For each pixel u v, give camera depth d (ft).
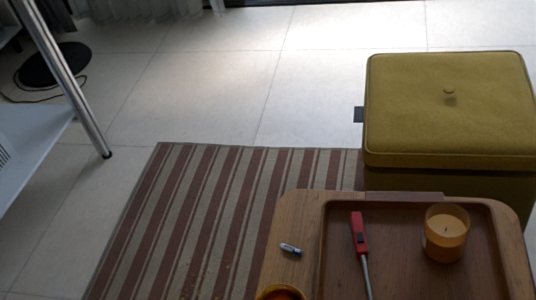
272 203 4.912
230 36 7.417
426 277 2.634
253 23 7.592
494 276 2.578
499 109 3.452
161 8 7.772
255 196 5.015
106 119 6.390
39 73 7.298
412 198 2.921
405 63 3.992
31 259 4.901
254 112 6.028
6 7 7.623
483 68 3.820
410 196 2.934
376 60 4.122
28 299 4.564
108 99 6.711
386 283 2.645
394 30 6.854
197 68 6.926
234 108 6.145
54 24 8.074
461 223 2.648
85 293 4.486
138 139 5.996
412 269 2.681
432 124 3.449
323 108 5.883
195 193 5.172
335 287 2.674
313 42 6.950
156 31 7.882
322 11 7.533
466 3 7.070
